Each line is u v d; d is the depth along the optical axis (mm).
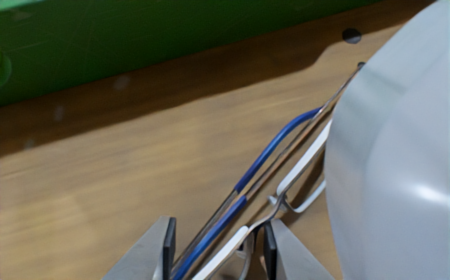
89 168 277
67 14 254
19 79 277
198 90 295
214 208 271
